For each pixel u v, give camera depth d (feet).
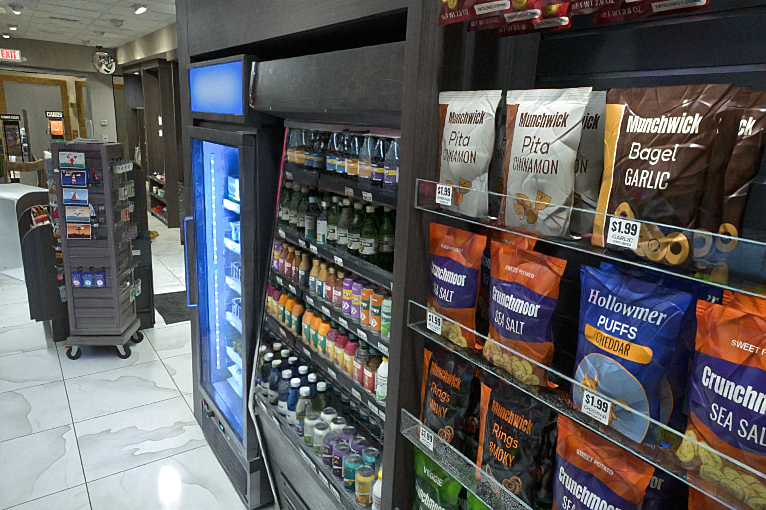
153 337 14.260
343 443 6.272
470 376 2.988
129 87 33.030
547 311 2.451
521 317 2.520
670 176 1.907
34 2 18.374
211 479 8.906
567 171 2.297
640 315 2.098
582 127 2.436
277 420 6.802
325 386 7.070
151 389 11.638
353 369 6.357
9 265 19.137
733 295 2.031
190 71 8.409
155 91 28.877
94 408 10.827
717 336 1.864
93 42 29.088
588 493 2.349
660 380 2.073
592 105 2.416
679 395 2.206
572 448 2.440
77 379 11.928
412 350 3.359
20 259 19.413
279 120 6.926
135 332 13.758
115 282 12.421
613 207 2.120
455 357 3.109
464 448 3.134
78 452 9.458
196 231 8.943
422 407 3.315
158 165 29.799
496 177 3.134
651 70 2.867
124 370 12.418
